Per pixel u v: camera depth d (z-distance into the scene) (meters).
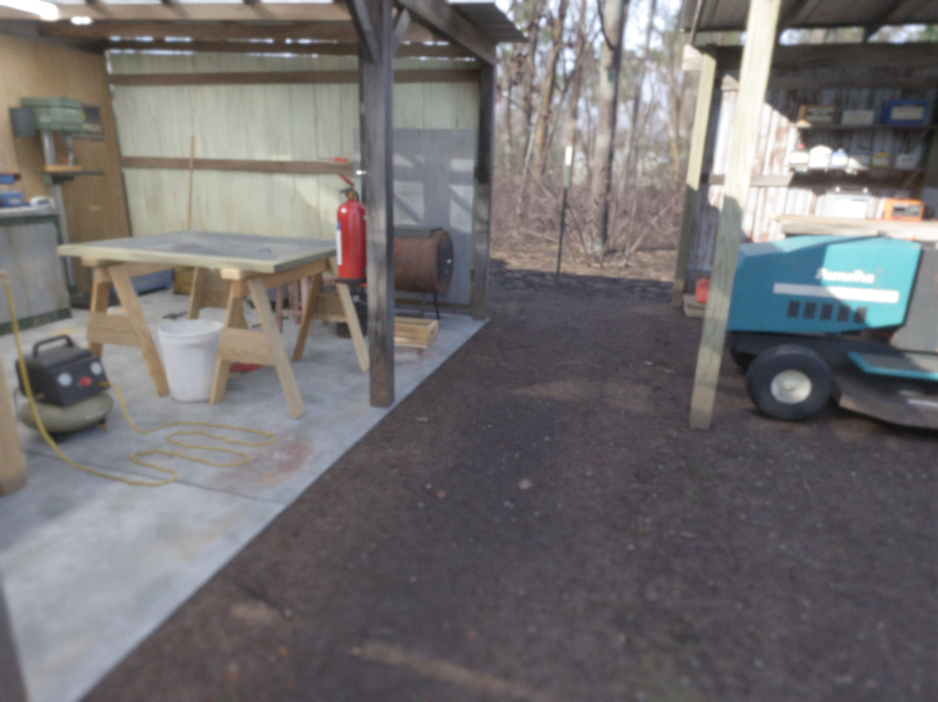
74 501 2.151
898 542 2.074
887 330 3.102
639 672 1.496
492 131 4.426
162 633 1.577
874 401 2.868
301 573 1.818
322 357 3.815
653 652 1.559
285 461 2.482
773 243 3.297
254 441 2.650
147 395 3.125
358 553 1.919
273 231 5.291
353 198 2.834
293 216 5.179
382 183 2.729
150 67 5.177
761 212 5.227
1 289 3.999
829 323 3.018
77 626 1.582
